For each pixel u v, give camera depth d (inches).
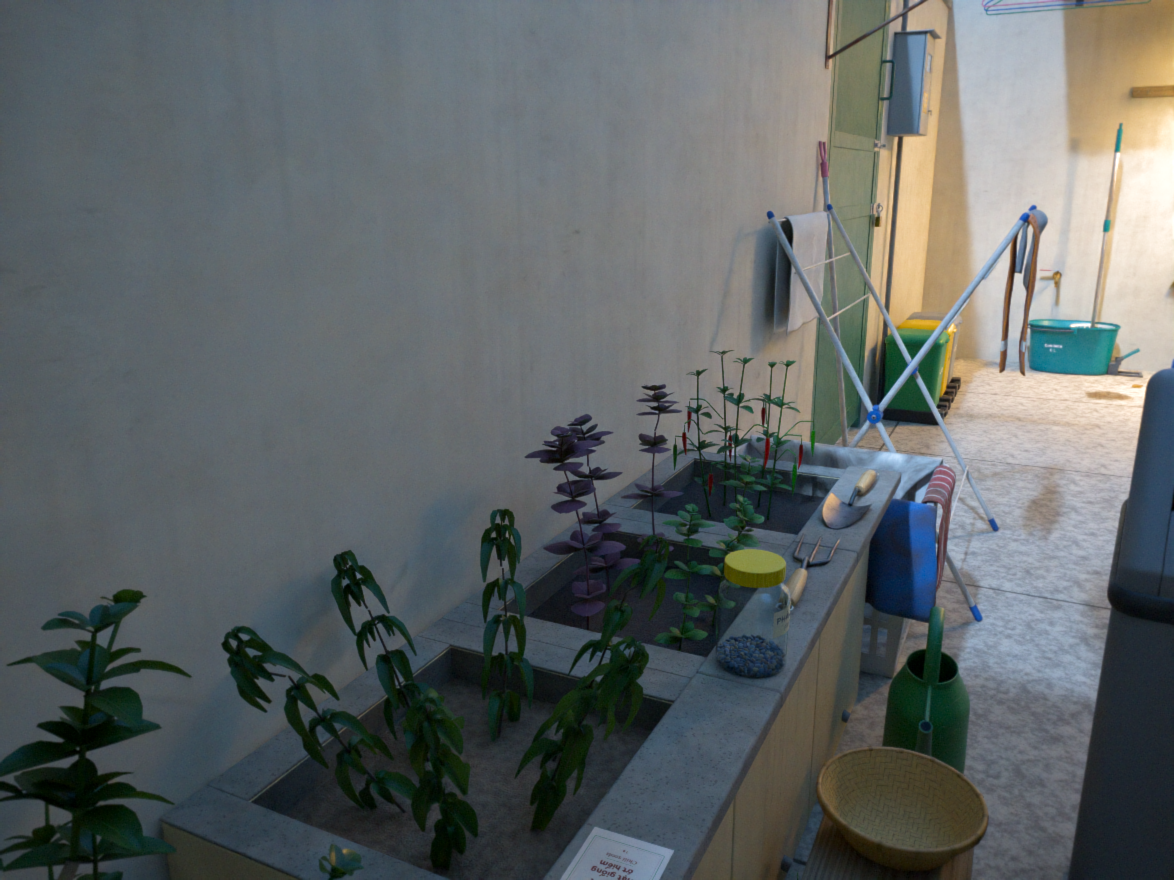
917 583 73.83
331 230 38.59
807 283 89.81
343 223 39.19
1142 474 42.06
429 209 44.44
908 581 74.00
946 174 214.83
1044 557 105.75
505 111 49.44
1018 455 144.49
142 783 33.14
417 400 45.31
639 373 70.18
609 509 64.86
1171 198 196.60
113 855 22.90
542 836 35.26
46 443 28.45
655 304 71.49
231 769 36.44
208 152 32.61
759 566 41.48
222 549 35.25
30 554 28.39
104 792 19.07
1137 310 204.43
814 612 48.40
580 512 63.57
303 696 33.19
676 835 32.03
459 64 45.28
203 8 31.75
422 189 43.78
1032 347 206.90
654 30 65.52
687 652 48.92
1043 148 204.85
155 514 32.33
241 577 36.28
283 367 37.02
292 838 32.59
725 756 36.39
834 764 51.49
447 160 45.29
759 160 91.59
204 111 32.26
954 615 91.91
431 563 48.00
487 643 41.44
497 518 53.55
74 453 29.33
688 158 74.26
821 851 48.70
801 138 105.10
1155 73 192.53
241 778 35.89
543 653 45.20
